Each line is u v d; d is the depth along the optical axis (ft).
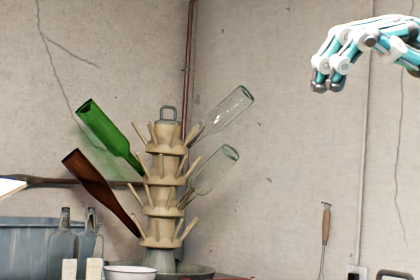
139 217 11.911
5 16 10.649
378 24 1.733
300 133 10.918
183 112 12.166
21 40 10.786
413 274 9.613
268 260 11.174
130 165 11.806
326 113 10.635
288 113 11.084
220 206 11.873
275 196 11.149
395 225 9.821
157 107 12.053
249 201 11.477
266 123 11.346
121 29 11.668
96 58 11.443
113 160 11.639
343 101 10.455
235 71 11.818
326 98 10.648
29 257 9.559
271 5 11.403
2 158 10.662
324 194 10.580
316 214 10.649
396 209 9.823
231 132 11.801
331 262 10.439
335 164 10.488
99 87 11.480
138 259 11.913
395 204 9.837
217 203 11.920
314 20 10.856
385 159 9.968
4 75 10.657
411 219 9.673
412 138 9.722
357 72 10.326
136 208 11.879
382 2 10.130
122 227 11.747
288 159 11.032
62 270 9.063
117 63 11.641
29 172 10.889
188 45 12.184
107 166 11.584
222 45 12.032
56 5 11.072
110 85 11.582
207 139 12.138
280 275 11.012
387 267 9.864
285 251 10.972
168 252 10.629
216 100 12.052
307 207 10.758
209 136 12.112
